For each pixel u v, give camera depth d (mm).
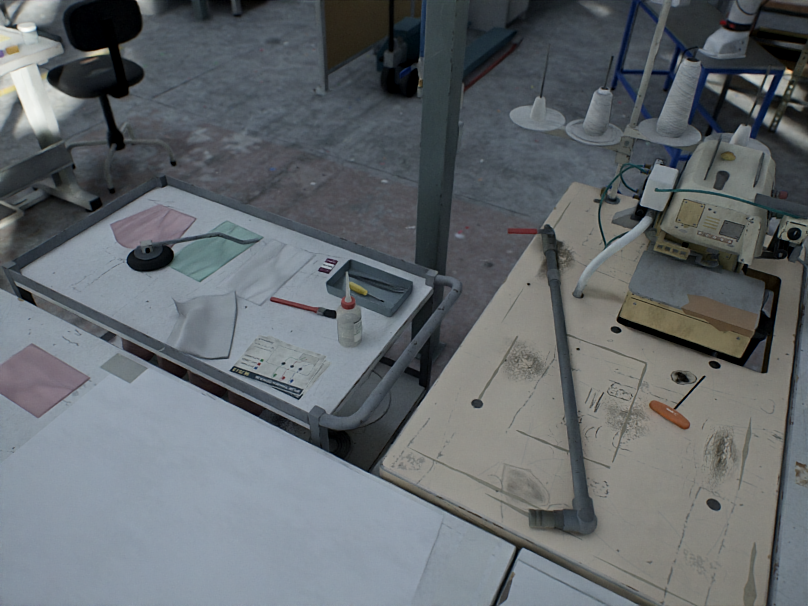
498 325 1287
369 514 975
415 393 1551
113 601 867
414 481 1009
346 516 971
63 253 1405
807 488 1017
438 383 1165
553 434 1085
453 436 1077
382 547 935
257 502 985
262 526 955
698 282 1241
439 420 1101
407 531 955
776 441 1087
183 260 1396
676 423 1101
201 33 4745
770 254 1204
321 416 1051
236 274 1365
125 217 1516
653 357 1230
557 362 1213
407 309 1296
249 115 3733
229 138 3512
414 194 3126
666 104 1440
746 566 918
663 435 1090
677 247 1250
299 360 1178
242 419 1104
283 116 3735
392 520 968
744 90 3662
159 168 3248
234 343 1210
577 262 1452
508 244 2832
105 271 1362
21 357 1201
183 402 1129
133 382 1161
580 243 1508
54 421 1090
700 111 3668
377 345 1216
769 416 1128
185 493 993
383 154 3422
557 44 4772
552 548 930
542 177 3283
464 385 1163
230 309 1272
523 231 1464
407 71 1644
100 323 1248
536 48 4696
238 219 1522
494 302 1340
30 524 948
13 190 2642
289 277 1362
